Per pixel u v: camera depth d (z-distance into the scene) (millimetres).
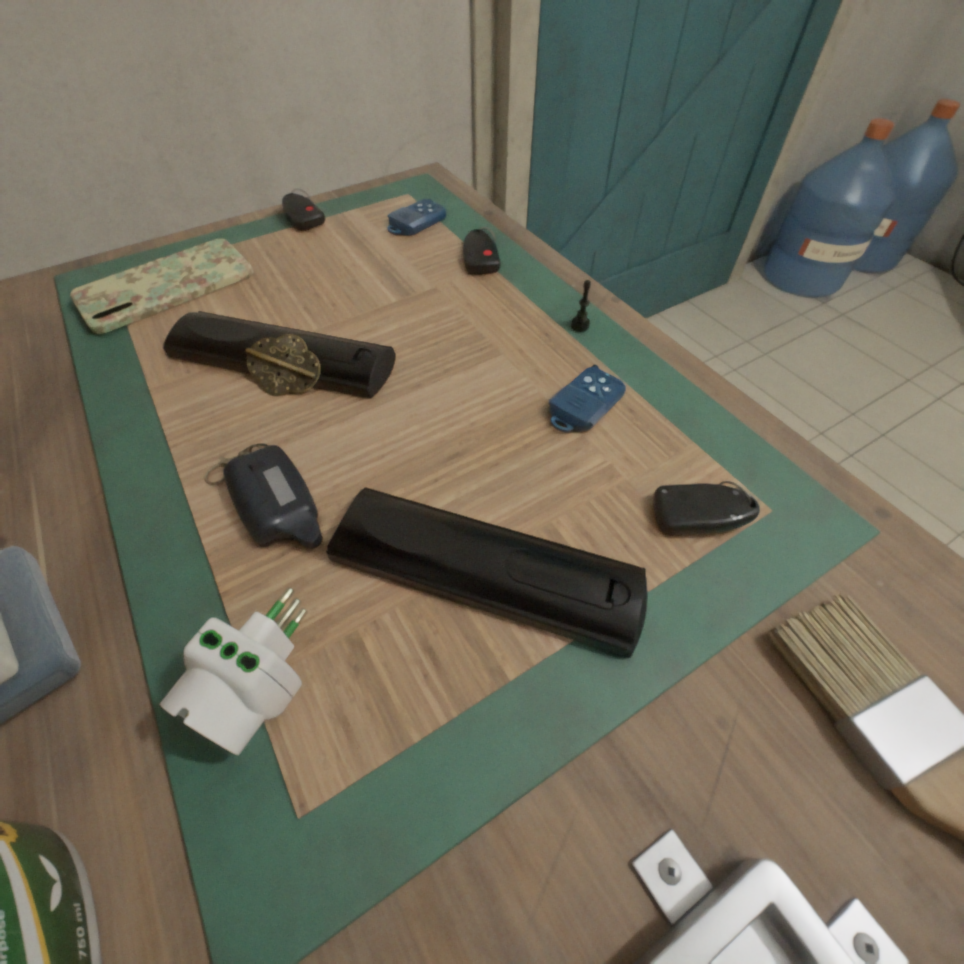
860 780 260
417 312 483
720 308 1878
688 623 305
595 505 353
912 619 310
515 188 1195
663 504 337
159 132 847
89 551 342
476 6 950
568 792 258
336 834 245
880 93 1767
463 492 360
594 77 1125
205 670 245
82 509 362
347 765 261
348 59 915
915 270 2011
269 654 246
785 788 258
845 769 263
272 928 225
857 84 1673
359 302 493
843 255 1765
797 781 260
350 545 319
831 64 1550
